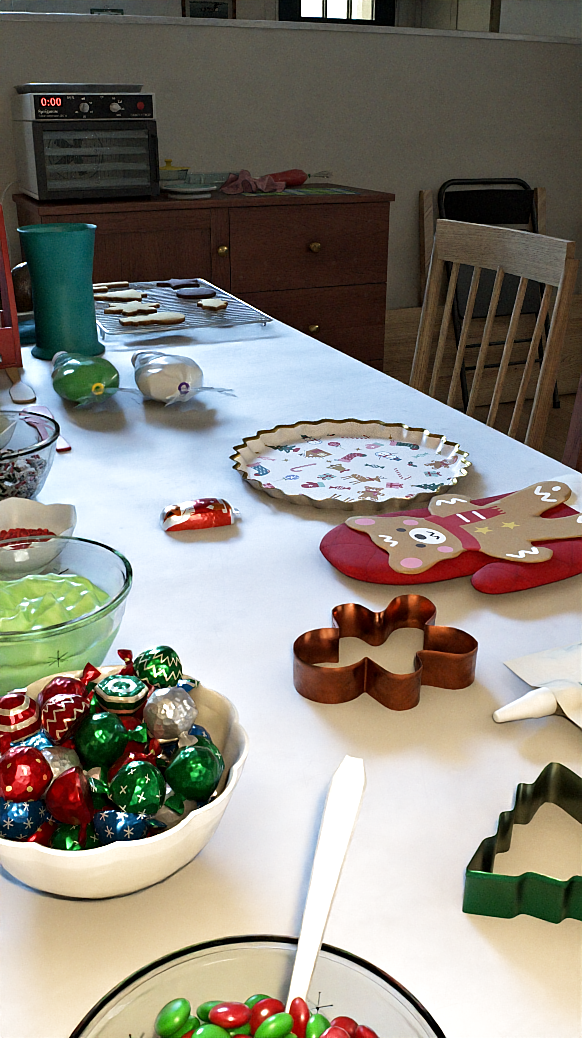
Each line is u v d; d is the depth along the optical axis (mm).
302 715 525
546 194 3607
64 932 384
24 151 2558
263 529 756
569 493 766
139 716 426
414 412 1047
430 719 522
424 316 1882
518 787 433
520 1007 352
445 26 5998
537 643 597
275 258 2746
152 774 365
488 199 3470
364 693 545
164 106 2900
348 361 1254
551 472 878
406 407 1064
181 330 1424
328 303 2873
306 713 527
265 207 2673
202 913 394
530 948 377
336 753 494
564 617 628
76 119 2424
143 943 379
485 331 1741
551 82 3429
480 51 3266
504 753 495
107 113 2449
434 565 662
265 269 2746
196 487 838
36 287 1231
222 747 430
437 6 6051
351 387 1138
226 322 1477
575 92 3487
